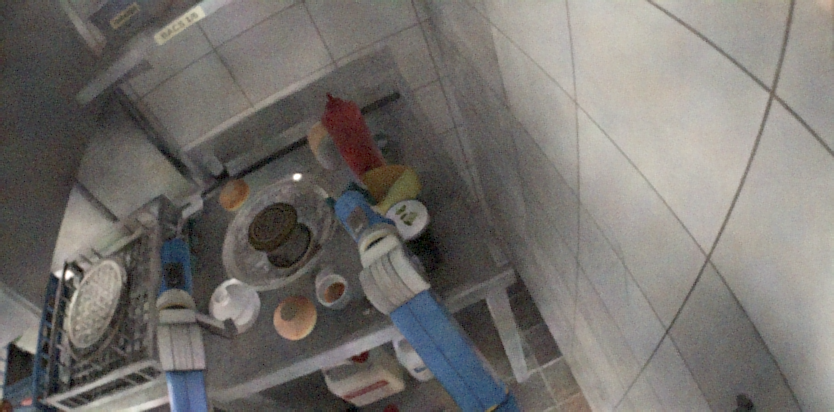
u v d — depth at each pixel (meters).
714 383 0.390
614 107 0.415
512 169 1.024
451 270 0.792
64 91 0.663
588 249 0.711
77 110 0.698
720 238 0.311
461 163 1.542
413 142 1.018
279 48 1.038
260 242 0.822
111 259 0.980
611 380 0.887
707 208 0.318
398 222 0.704
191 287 0.629
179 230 1.082
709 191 0.306
